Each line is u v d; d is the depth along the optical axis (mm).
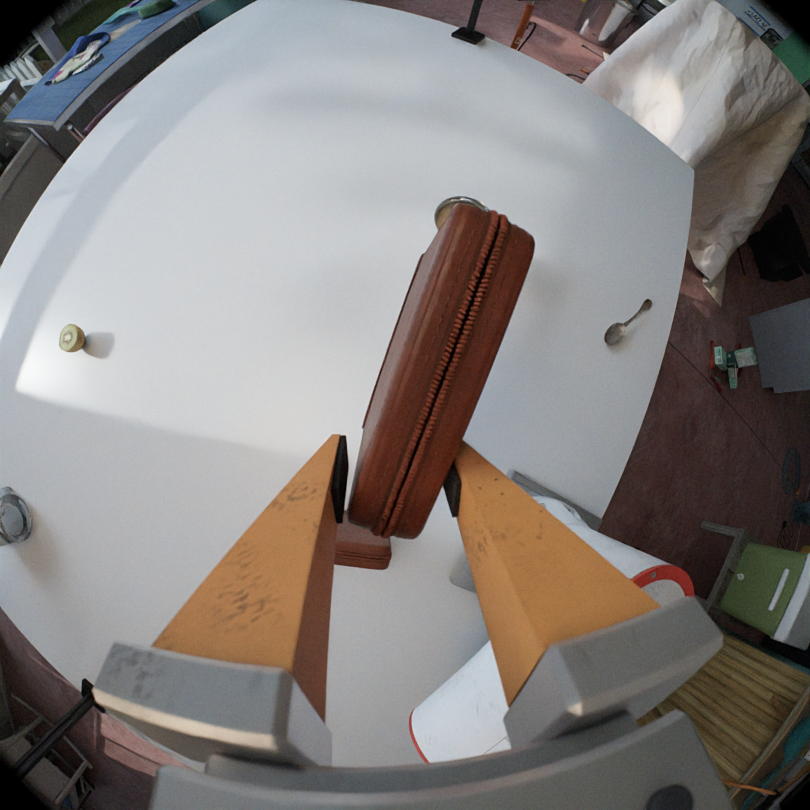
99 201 367
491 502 79
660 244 472
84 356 360
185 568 366
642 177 480
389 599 395
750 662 735
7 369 332
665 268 470
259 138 403
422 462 93
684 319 1322
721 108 657
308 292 402
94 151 364
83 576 340
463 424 91
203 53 396
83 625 331
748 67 451
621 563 215
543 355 432
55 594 327
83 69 290
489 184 438
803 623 601
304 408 396
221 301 389
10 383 333
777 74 382
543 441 426
